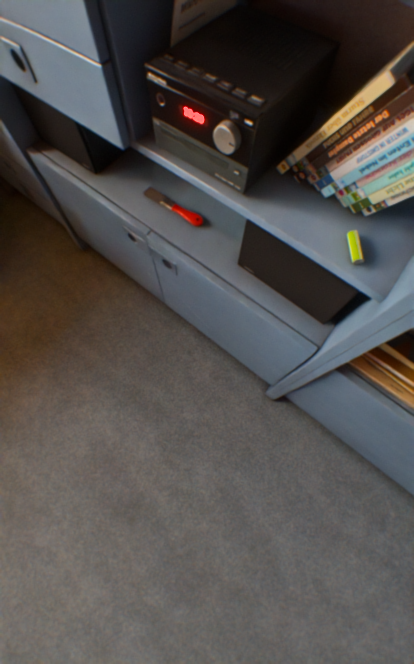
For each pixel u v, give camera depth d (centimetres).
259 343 74.6
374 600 82.2
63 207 98.4
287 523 89.1
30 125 77.1
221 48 38.2
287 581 83.8
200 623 80.2
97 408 101.0
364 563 85.4
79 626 79.5
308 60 37.4
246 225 53.4
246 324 70.8
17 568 84.2
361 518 89.6
